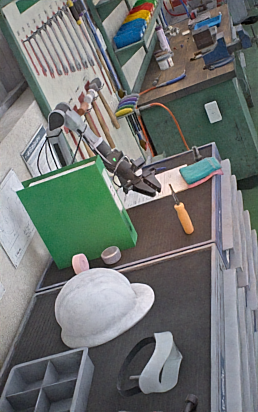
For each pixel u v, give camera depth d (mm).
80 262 1867
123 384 1382
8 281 1813
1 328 1702
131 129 3586
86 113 2709
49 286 1910
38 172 2232
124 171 2068
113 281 1579
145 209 2135
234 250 1810
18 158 2124
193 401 1223
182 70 4142
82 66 3043
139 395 1329
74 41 2908
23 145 2194
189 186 2130
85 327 1545
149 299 1619
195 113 3854
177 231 1900
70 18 2972
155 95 3877
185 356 1379
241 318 1625
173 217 1996
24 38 2418
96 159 1864
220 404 1234
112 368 1448
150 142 4113
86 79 3042
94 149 2089
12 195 1986
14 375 1497
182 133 3933
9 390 1454
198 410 1222
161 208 2088
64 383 1390
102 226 1904
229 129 3881
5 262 1829
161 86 3983
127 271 1808
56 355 1482
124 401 1332
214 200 1960
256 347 1759
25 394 1418
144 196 2223
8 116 2351
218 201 2016
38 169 2131
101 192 1843
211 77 3717
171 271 1714
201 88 3747
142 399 1315
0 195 1909
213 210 1904
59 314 1586
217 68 3835
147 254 1852
